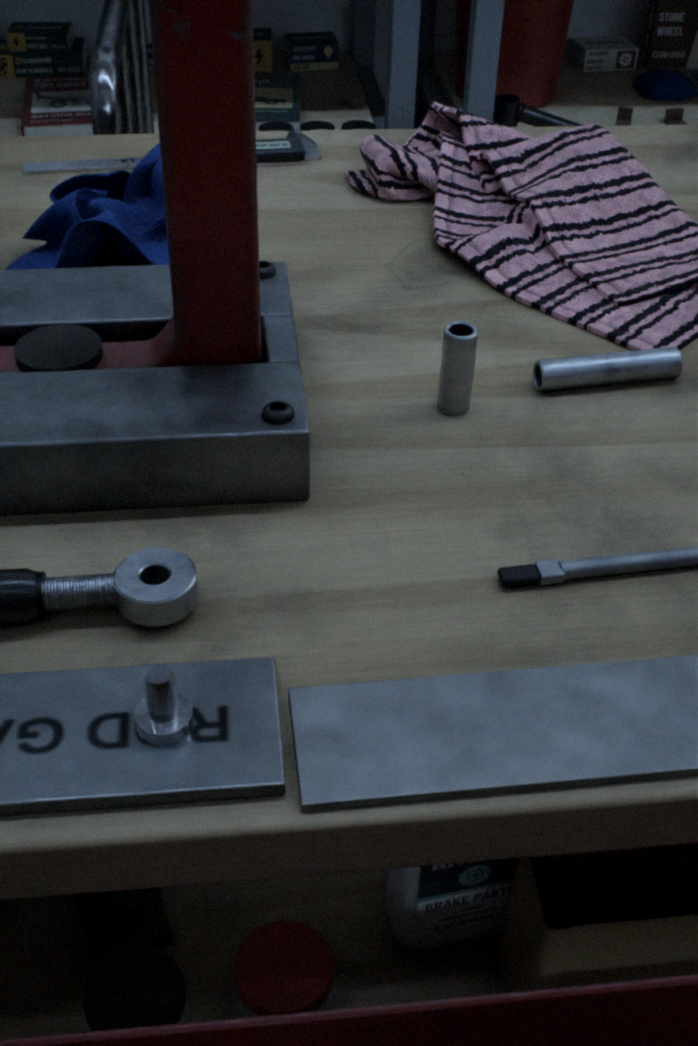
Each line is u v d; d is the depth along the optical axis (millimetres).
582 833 482
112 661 522
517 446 654
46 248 808
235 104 549
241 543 585
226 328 625
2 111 2425
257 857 467
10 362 637
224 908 1010
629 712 500
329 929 998
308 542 587
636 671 519
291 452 590
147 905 990
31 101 2400
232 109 550
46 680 502
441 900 936
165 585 529
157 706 469
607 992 240
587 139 875
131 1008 835
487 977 968
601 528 601
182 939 987
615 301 769
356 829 462
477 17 2073
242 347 634
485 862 917
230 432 580
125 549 580
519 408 683
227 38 529
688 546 592
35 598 524
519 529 599
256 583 563
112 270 704
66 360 627
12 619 526
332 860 474
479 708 500
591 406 686
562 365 687
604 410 683
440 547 587
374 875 1039
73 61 2571
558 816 472
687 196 913
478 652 532
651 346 732
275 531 593
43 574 533
